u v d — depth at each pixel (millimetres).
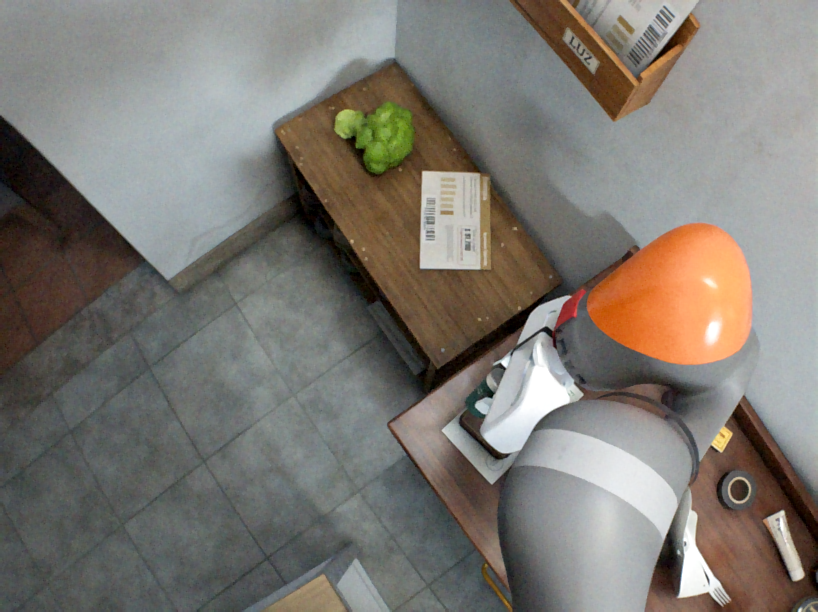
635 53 710
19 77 719
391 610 1549
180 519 1572
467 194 1341
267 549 1610
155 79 919
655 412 1030
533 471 498
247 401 1660
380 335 1760
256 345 1687
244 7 921
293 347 1707
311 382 1703
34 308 1559
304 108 1333
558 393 701
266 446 1653
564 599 469
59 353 1557
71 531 1496
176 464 1593
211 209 1425
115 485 1545
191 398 1628
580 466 485
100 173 1013
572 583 467
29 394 1520
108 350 1595
